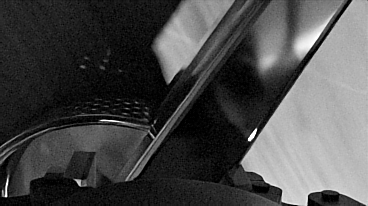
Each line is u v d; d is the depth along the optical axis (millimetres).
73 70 285
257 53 195
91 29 283
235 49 194
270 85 199
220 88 196
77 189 161
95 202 92
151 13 287
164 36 290
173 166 201
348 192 324
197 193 96
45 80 284
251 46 194
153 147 199
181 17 289
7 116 284
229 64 195
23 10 275
